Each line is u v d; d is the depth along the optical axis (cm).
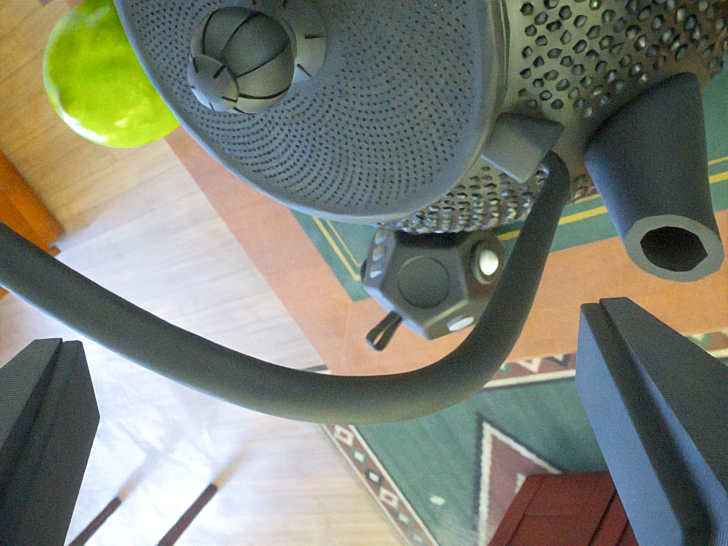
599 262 33.9
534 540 178.8
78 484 9.8
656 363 8.9
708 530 7.6
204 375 15.3
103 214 222.4
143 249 222.4
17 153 226.0
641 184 20.1
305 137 22.8
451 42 19.2
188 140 41.7
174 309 230.8
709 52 21.6
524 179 20.9
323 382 15.6
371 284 34.1
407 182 22.0
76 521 349.7
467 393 16.5
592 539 170.0
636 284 33.6
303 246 41.9
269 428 240.4
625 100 21.0
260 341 219.5
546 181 20.3
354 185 22.9
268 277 44.6
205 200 199.2
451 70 19.5
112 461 302.4
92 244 232.7
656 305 33.7
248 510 273.1
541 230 19.0
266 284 205.4
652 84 21.1
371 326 42.7
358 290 41.6
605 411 9.6
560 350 37.4
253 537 281.6
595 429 10.0
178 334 15.4
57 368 9.8
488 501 208.5
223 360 15.3
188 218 206.1
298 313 45.0
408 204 22.4
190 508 268.7
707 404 8.3
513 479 199.3
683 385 8.6
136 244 222.6
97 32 33.7
